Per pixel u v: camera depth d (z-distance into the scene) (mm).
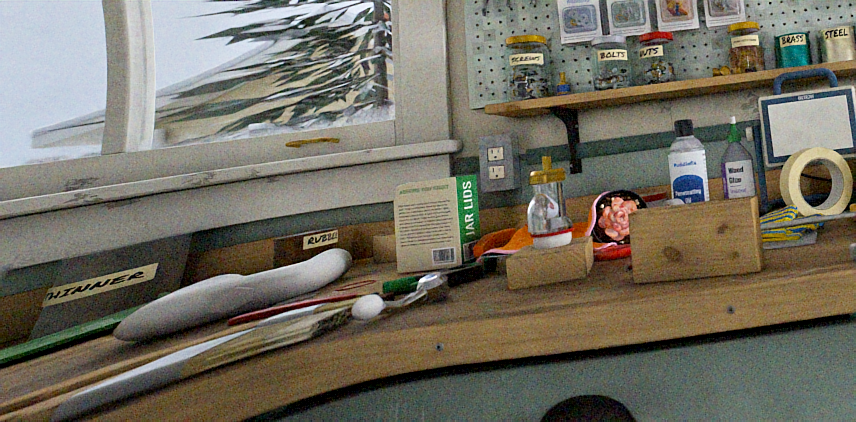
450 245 851
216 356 526
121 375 537
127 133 1195
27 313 1102
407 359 509
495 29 1178
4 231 1120
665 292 538
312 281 788
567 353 850
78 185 1179
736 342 568
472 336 513
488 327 515
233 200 1127
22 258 1115
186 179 1099
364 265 1003
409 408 550
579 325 518
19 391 691
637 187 1170
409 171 1142
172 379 522
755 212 587
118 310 1043
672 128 1191
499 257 750
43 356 859
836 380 566
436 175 1143
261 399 504
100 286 1039
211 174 1100
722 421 558
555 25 1183
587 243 699
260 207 1126
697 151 962
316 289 806
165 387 525
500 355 512
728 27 1138
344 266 862
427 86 1162
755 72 1070
